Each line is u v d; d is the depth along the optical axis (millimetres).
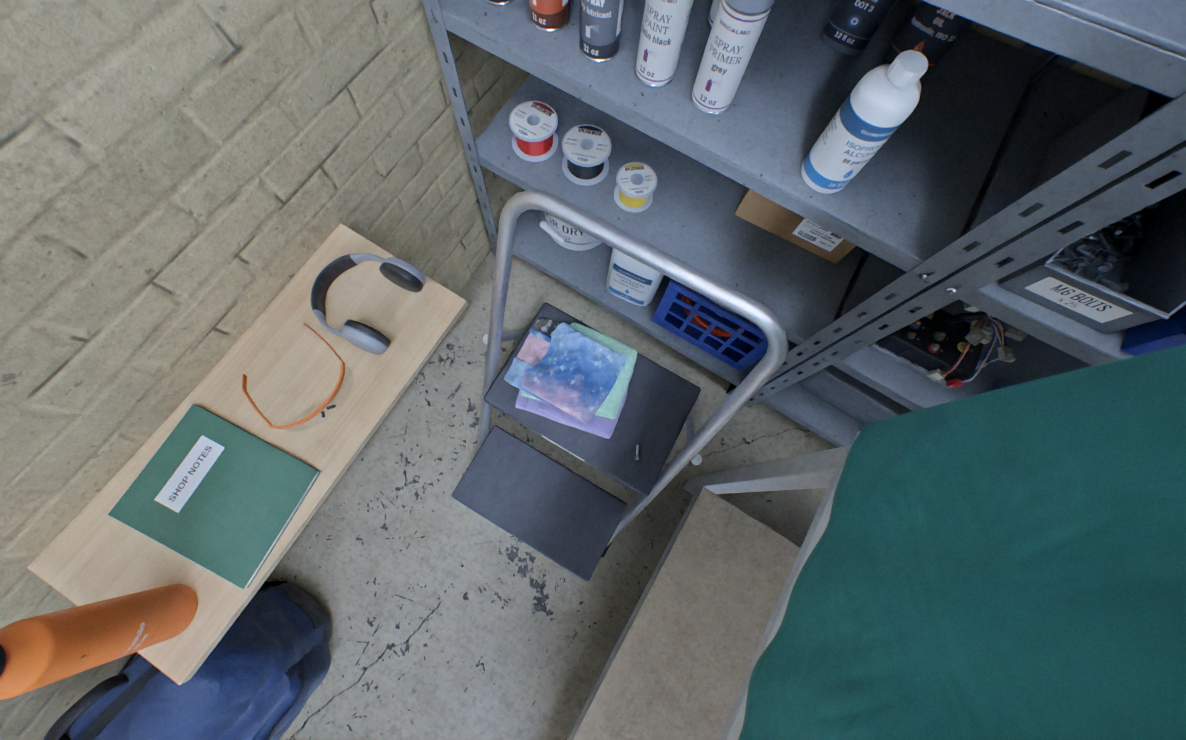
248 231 735
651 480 923
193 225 656
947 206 686
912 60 520
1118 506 260
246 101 632
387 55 793
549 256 1448
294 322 840
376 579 1285
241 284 774
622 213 1060
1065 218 513
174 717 839
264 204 735
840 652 385
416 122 939
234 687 900
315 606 1203
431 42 864
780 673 432
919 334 927
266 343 827
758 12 573
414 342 835
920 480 406
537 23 756
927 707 293
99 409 680
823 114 729
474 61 997
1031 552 289
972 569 315
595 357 954
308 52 671
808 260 1039
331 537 1313
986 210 685
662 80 725
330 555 1300
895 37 726
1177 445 249
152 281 648
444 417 1418
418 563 1300
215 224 682
